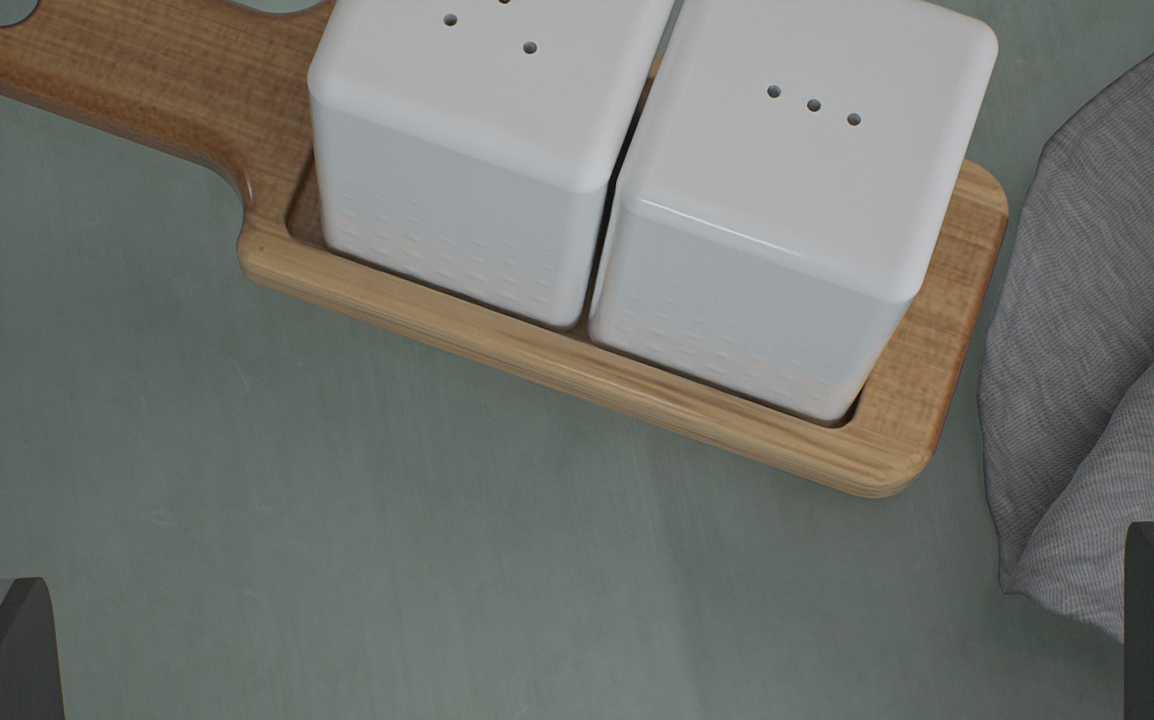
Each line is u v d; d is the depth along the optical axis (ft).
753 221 1.185
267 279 1.407
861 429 1.381
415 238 1.333
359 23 1.199
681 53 1.206
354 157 1.252
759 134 1.196
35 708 0.643
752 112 1.199
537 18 1.205
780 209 1.186
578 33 1.204
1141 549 0.647
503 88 1.194
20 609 0.632
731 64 1.205
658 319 1.322
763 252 1.189
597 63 1.201
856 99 1.204
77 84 1.409
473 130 1.189
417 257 1.360
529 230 1.264
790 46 1.209
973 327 1.406
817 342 1.274
